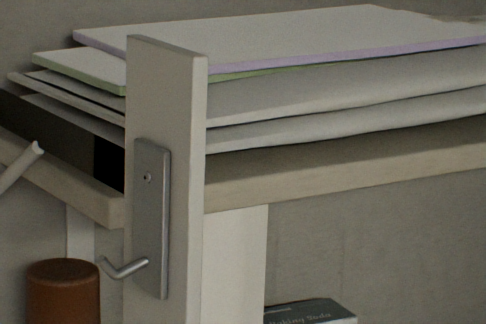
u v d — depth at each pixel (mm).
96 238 961
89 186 699
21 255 926
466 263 1215
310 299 1107
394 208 1140
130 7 928
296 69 810
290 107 749
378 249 1141
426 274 1186
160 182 534
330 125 791
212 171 740
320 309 1042
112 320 989
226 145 749
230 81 784
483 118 910
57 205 934
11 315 934
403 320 1184
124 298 586
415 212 1157
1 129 820
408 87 805
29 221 923
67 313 855
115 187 615
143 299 570
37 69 896
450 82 828
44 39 894
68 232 939
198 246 532
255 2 993
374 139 834
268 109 740
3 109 728
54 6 892
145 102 546
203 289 881
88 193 698
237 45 820
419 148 815
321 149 802
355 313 1144
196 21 910
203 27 886
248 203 733
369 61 842
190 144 517
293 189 750
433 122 850
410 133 855
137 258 561
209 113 723
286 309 1038
